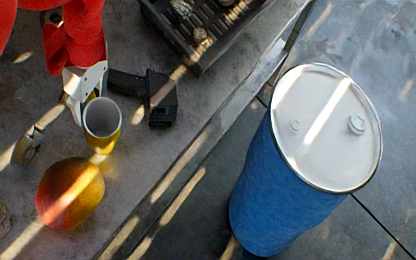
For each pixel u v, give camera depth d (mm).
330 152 1457
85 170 968
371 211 2228
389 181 2318
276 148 1416
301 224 1621
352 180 1435
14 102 1109
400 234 2214
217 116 1944
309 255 2069
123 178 1097
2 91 1113
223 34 1325
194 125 1195
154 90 1134
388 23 2750
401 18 2792
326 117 1509
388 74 2594
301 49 2523
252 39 1347
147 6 1221
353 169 1450
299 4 1443
